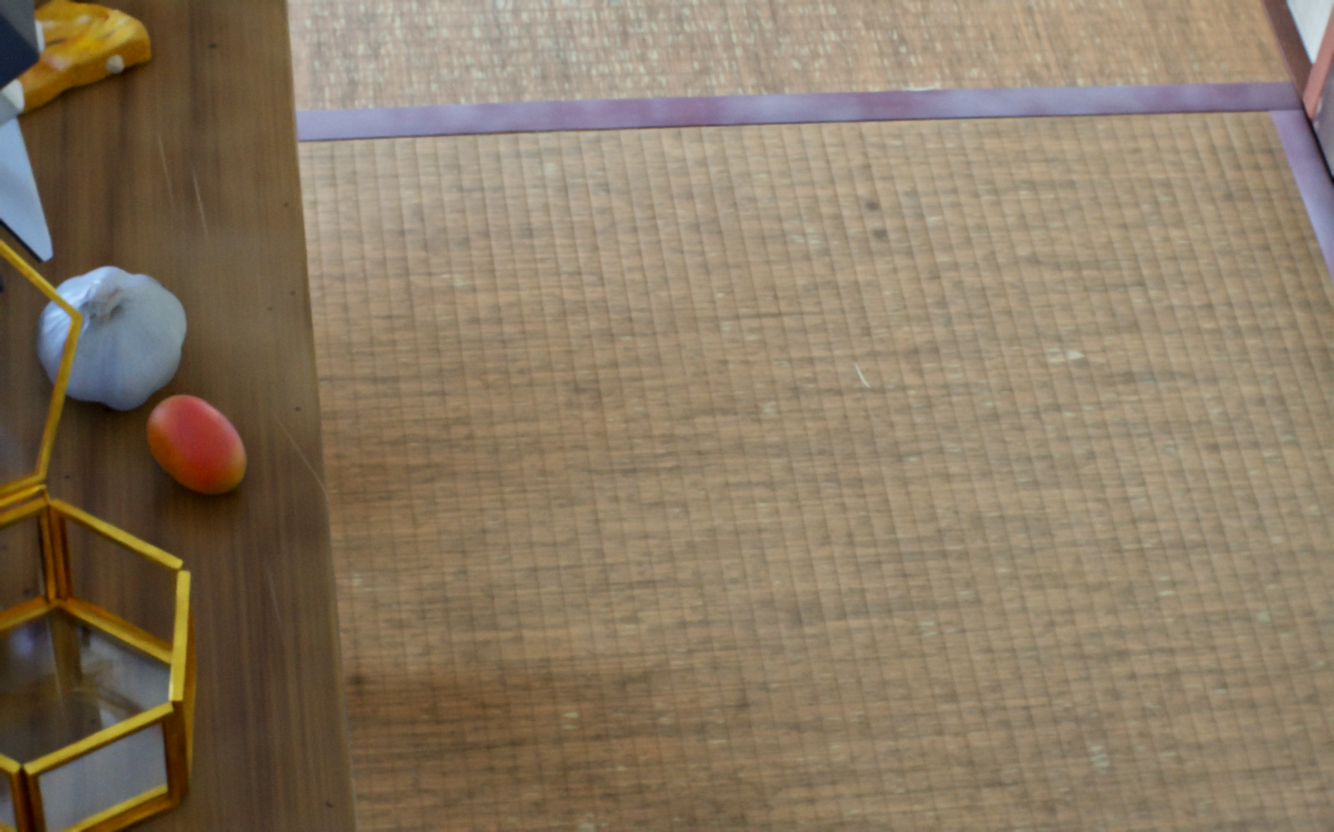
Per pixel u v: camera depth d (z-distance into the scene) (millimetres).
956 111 2177
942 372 2015
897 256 2079
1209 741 1841
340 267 2024
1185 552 1935
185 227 1079
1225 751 1837
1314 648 1895
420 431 1939
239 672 958
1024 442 1982
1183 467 1981
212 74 1131
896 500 1940
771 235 2081
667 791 1781
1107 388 2020
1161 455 1986
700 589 1879
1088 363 2032
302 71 2143
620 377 1985
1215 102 2212
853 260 2073
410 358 1978
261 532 994
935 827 1782
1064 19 2258
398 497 1903
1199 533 1946
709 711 1821
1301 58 2255
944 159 2145
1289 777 1829
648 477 1933
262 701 951
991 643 1874
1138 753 1830
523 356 1988
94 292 989
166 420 982
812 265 2066
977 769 1812
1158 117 2196
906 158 2142
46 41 1124
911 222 2102
